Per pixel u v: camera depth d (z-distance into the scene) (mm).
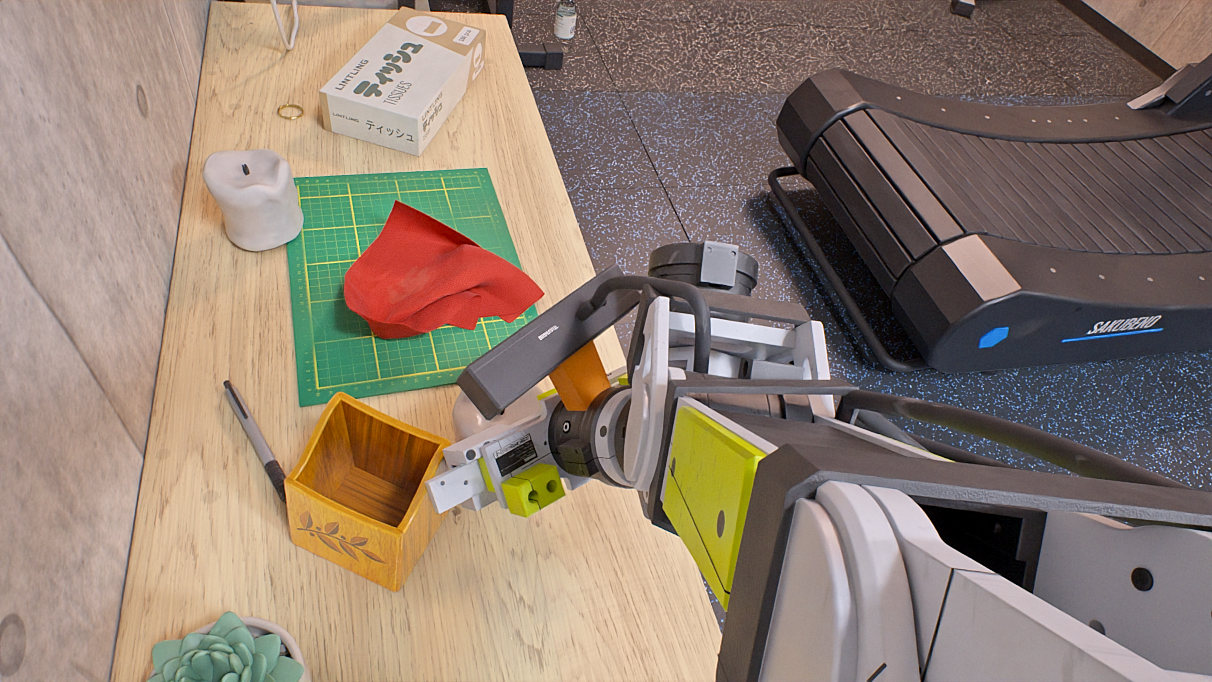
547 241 760
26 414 375
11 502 353
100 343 478
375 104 780
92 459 448
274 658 392
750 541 124
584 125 2165
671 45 2590
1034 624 72
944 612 87
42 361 398
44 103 434
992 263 1426
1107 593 132
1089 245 1694
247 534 508
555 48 2309
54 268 423
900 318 1585
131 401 523
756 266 387
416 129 787
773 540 114
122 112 568
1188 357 1935
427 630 487
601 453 399
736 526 157
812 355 307
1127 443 1690
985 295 1391
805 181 2172
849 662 92
